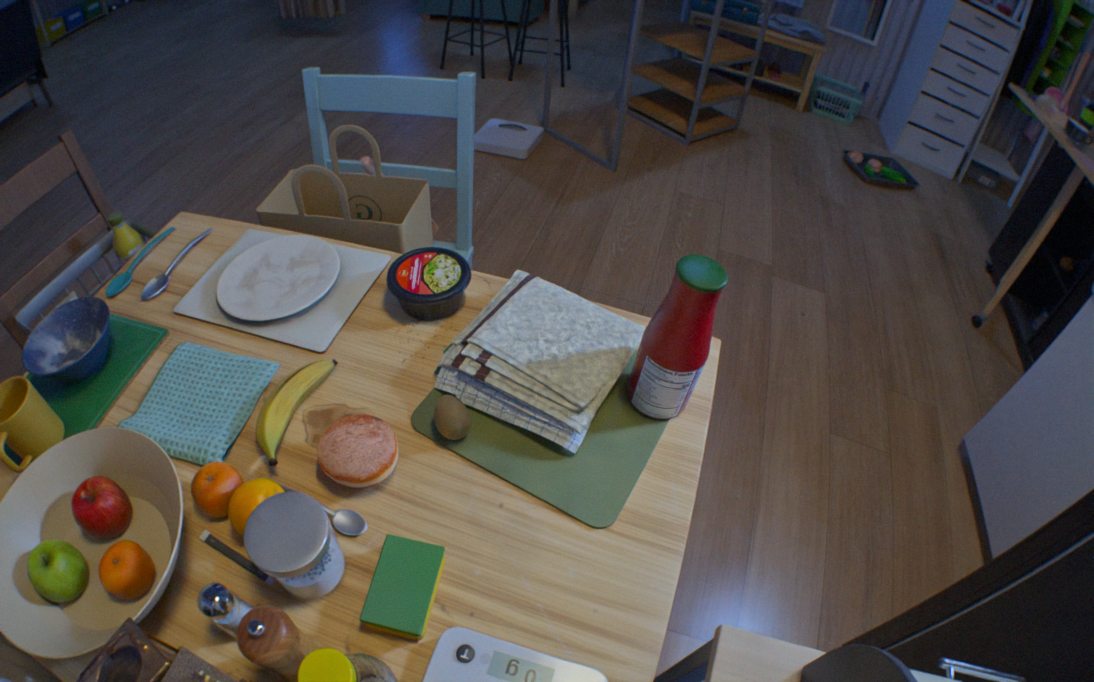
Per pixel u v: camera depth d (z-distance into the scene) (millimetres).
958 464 1543
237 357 734
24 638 437
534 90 2911
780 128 2828
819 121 2964
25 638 438
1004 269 1999
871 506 1458
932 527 1415
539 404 642
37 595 505
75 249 1119
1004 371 1799
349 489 631
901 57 2690
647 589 571
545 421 650
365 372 728
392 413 692
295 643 420
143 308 802
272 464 617
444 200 2224
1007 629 642
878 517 1438
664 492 636
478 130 2491
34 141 2902
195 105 2931
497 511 620
